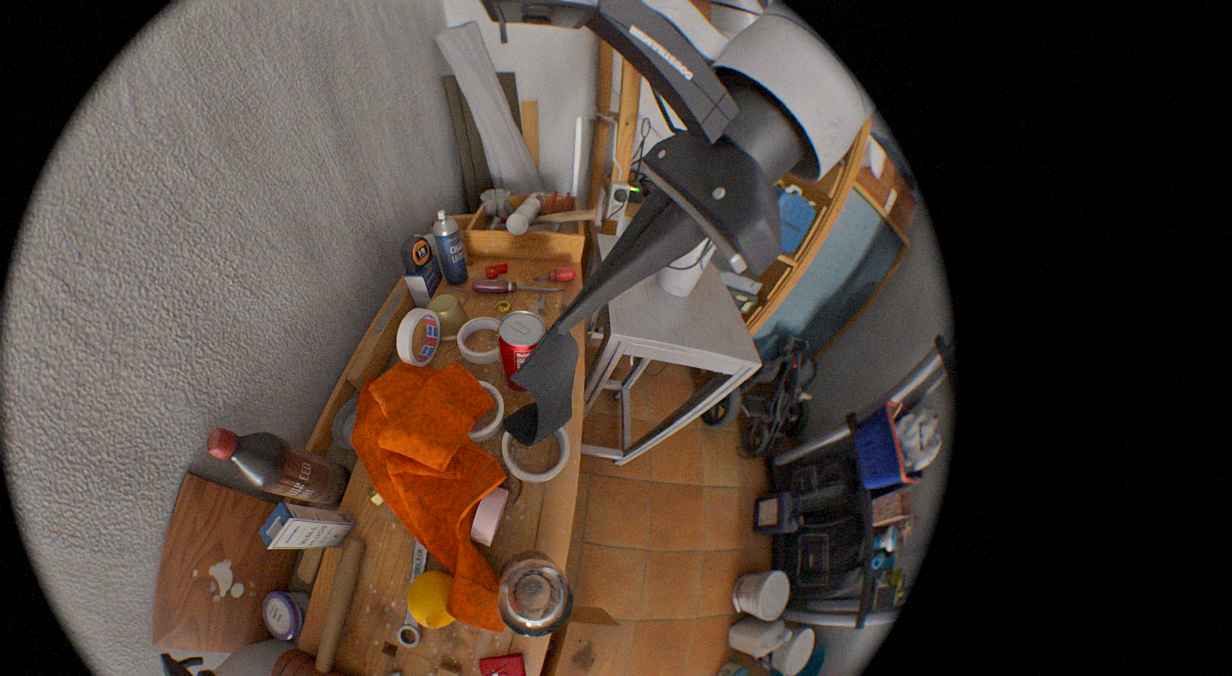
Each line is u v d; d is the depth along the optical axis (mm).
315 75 215
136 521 114
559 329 191
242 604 213
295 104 218
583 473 1075
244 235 242
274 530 190
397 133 476
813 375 626
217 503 225
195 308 201
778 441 809
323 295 418
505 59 551
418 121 536
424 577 230
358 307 523
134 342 129
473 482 309
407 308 571
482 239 565
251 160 205
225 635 166
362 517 316
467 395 375
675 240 93
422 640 221
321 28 153
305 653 191
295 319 369
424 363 430
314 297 398
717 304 413
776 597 399
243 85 127
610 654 181
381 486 302
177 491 182
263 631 224
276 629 211
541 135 809
